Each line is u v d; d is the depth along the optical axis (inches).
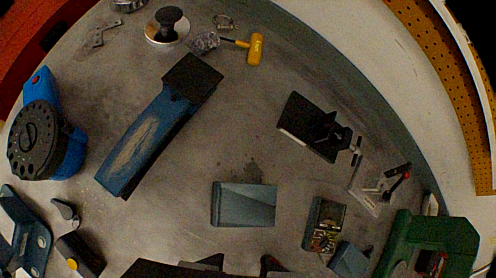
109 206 12.93
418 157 18.39
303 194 16.38
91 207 12.59
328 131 14.77
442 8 2.60
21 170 7.16
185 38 14.43
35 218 10.78
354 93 17.91
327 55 15.82
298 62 17.04
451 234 11.75
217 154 14.89
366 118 18.83
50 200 11.70
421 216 17.00
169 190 14.00
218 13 15.47
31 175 7.27
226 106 15.20
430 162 18.18
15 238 8.26
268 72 16.21
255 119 15.69
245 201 13.89
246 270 15.00
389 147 19.69
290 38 16.34
